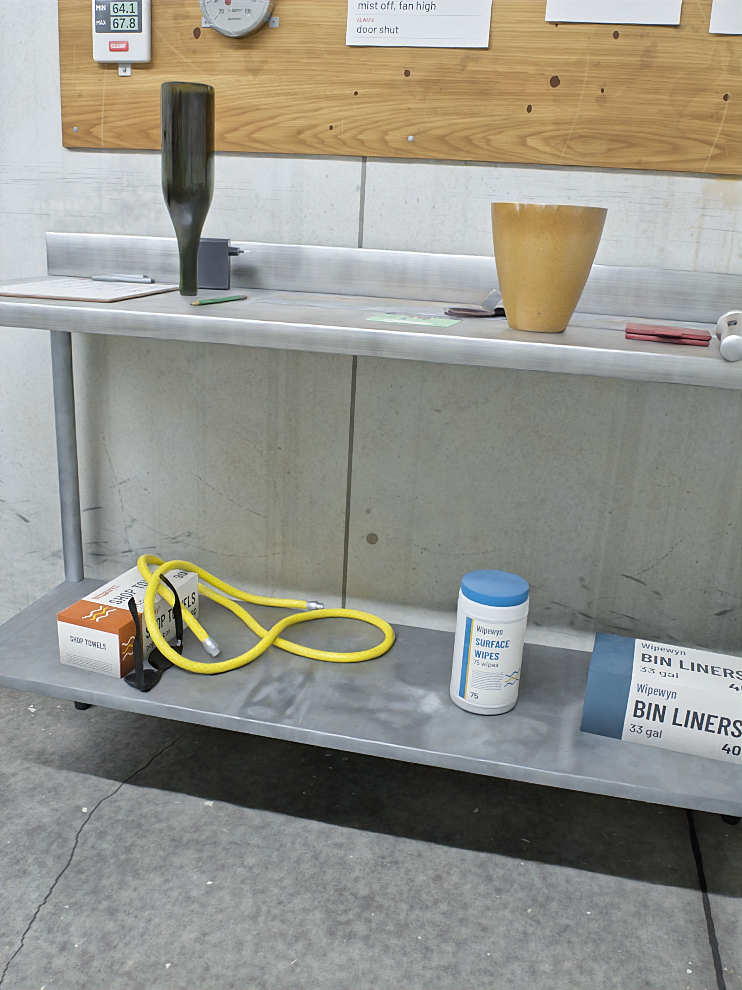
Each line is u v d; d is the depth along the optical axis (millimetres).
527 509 1544
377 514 1610
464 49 1335
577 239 1042
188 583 1548
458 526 1582
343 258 1468
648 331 1078
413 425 1545
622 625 1569
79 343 1642
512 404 1495
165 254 1534
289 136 1432
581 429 1482
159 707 1318
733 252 1348
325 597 1684
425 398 1526
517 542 1566
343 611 1630
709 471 1455
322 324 1062
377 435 1565
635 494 1494
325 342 1063
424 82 1362
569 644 1602
